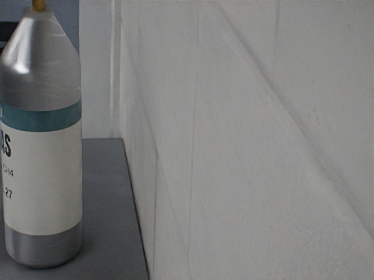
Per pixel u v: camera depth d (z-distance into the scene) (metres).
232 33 0.472
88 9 3.055
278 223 0.373
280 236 0.370
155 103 0.834
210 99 0.535
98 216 1.015
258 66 0.412
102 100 3.189
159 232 0.818
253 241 0.422
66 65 0.839
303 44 0.330
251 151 0.423
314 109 0.317
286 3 0.353
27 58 0.826
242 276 0.449
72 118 0.861
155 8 0.821
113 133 1.327
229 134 0.477
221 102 0.499
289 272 0.357
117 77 1.295
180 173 0.671
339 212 0.293
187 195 0.637
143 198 0.964
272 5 0.377
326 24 0.302
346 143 0.283
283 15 0.358
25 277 0.888
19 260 0.903
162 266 0.799
